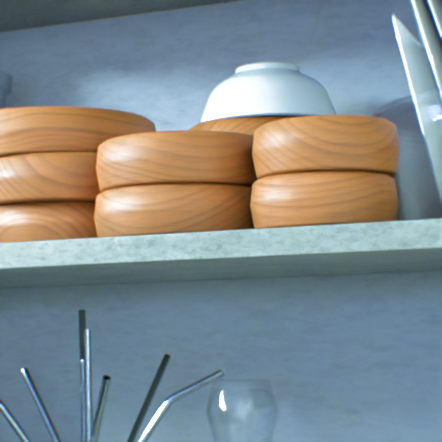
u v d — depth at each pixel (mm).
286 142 779
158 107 1172
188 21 1167
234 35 1147
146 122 961
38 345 1201
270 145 788
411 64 836
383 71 1090
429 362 1054
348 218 772
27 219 915
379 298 1075
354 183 774
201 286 1140
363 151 774
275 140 785
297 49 1122
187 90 1161
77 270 902
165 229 818
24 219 916
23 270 884
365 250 756
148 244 813
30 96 1227
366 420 1071
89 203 920
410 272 1066
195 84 1159
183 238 803
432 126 834
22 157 910
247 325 1120
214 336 1131
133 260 816
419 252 776
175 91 1166
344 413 1079
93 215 919
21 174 907
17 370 1208
